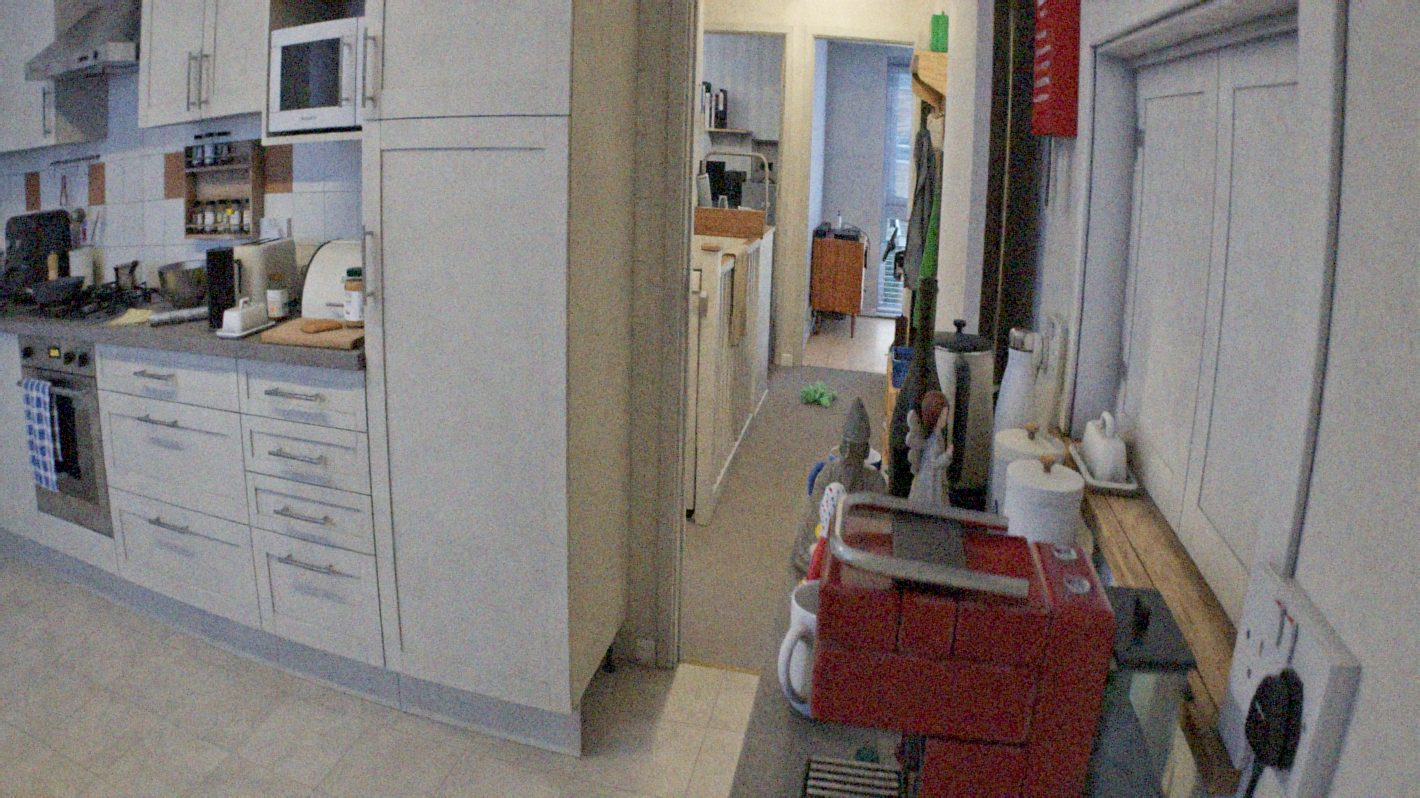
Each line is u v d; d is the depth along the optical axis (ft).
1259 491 2.419
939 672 1.940
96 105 9.484
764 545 12.311
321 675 8.384
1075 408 4.393
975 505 4.574
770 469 15.109
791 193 21.062
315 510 7.754
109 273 10.214
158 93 8.304
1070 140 4.704
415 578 7.633
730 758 7.977
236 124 9.283
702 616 10.416
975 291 5.419
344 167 9.069
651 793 7.467
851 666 1.982
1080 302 4.308
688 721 8.486
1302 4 1.618
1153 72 3.682
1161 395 3.560
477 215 6.838
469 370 7.112
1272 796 1.676
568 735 7.825
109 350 8.061
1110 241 4.188
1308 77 1.619
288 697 8.143
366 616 7.821
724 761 7.933
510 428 7.132
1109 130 4.079
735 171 27.217
